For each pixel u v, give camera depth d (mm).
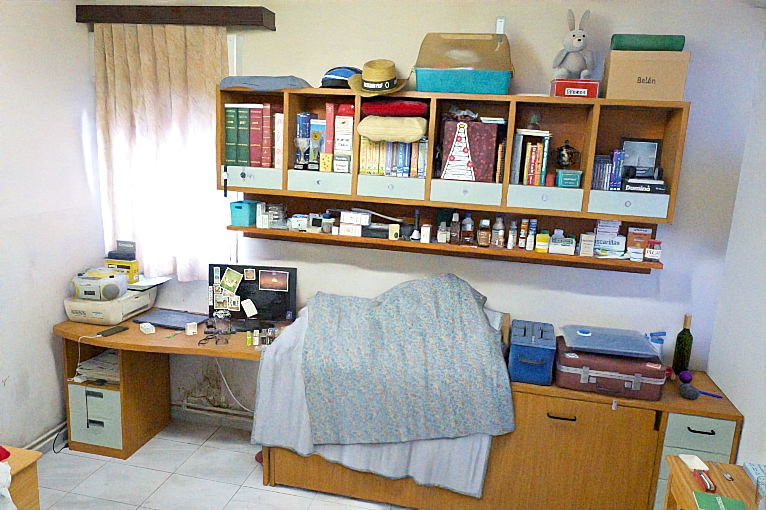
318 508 2925
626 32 2798
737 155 2794
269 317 3262
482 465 2779
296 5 3108
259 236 3377
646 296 3001
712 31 2721
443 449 2806
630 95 2625
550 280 3090
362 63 3091
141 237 3471
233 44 3135
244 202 3323
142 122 3252
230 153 3090
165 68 3179
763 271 2464
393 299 3003
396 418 2803
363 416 2827
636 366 2588
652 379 2576
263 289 3228
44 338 3198
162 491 2995
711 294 2933
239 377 3600
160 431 3578
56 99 3126
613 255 2800
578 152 2880
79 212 3374
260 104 3005
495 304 3176
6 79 2807
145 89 3185
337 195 2973
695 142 2822
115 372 3208
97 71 3221
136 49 3179
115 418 3215
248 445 3474
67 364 3224
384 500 2949
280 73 3195
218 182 3099
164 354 3543
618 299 3034
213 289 3231
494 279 3152
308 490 3068
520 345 2695
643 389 2594
